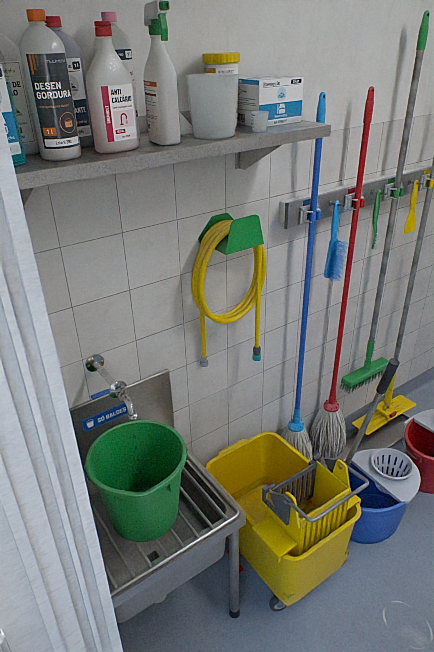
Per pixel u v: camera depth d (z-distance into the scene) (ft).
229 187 5.045
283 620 5.901
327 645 5.655
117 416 5.394
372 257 6.970
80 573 2.556
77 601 2.685
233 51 4.453
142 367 5.367
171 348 5.496
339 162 5.812
